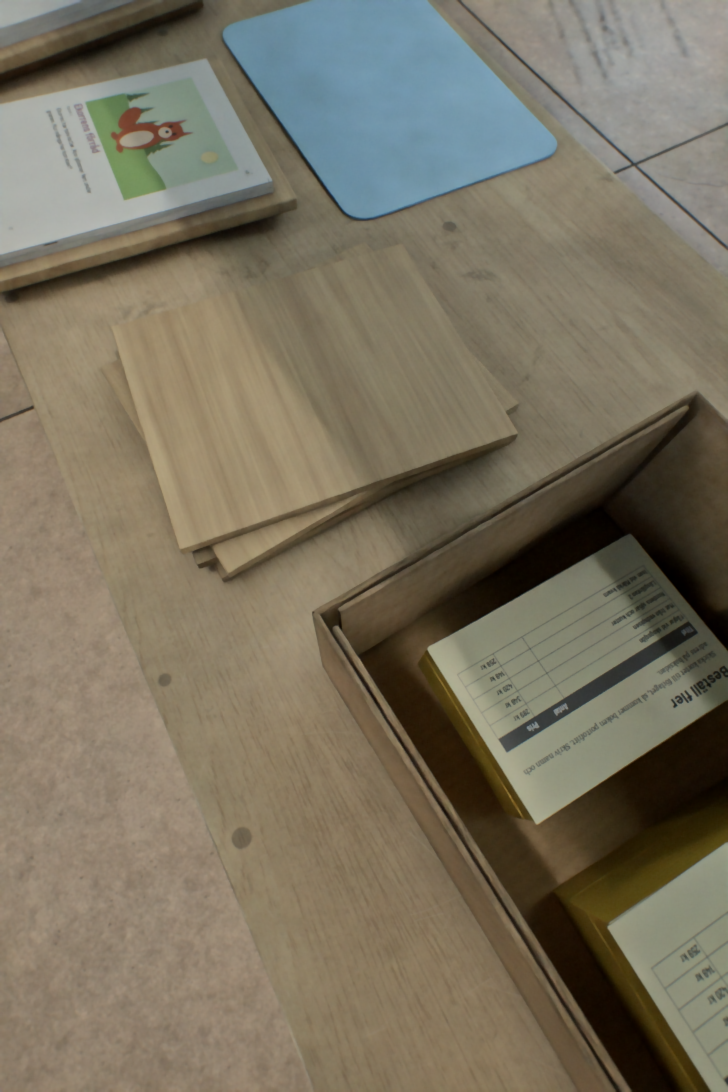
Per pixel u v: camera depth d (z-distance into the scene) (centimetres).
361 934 31.8
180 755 35.5
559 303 49.3
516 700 30.7
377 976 31.0
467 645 31.8
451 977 31.0
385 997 30.7
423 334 43.5
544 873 32.5
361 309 44.5
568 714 30.4
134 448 44.0
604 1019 30.0
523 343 47.7
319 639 28.3
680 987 24.3
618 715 30.3
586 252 51.6
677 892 25.6
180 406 41.1
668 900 25.4
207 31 64.7
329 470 39.0
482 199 54.3
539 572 39.4
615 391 45.8
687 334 47.9
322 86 60.6
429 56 62.4
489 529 27.4
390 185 54.8
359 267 46.2
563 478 27.9
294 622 38.7
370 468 39.0
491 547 30.9
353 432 40.1
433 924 31.9
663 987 24.3
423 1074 29.5
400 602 29.9
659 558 37.5
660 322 48.4
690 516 33.4
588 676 31.1
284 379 41.9
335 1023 30.3
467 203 54.1
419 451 39.5
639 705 30.5
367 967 31.2
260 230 52.9
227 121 53.2
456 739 35.3
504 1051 29.8
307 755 35.4
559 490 28.6
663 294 49.6
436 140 57.2
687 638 31.9
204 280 50.6
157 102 54.3
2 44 58.9
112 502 42.2
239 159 51.2
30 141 52.2
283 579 39.8
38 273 47.9
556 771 29.3
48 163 51.1
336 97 59.9
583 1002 30.2
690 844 28.1
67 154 51.5
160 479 38.8
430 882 32.7
